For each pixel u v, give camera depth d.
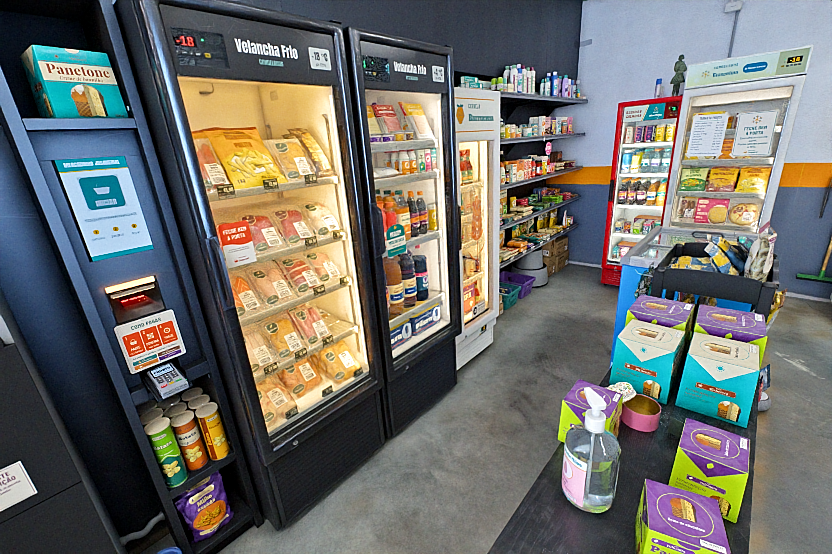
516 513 0.754
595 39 3.877
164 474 1.356
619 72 3.822
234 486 1.741
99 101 1.050
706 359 0.934
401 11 2.134
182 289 1.311
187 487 1.406
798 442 1.905
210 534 1.533
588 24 3.879
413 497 1.763
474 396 2.426
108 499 1.479
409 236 1.975
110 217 1.135
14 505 0.975
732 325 1.034
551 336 3.077
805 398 2.198
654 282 1.411
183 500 1.465
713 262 1.286
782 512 1.574
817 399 2.183
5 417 0.933
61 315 1.279
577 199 4.473
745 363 0.901
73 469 1.054
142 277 1.219
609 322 3.231
